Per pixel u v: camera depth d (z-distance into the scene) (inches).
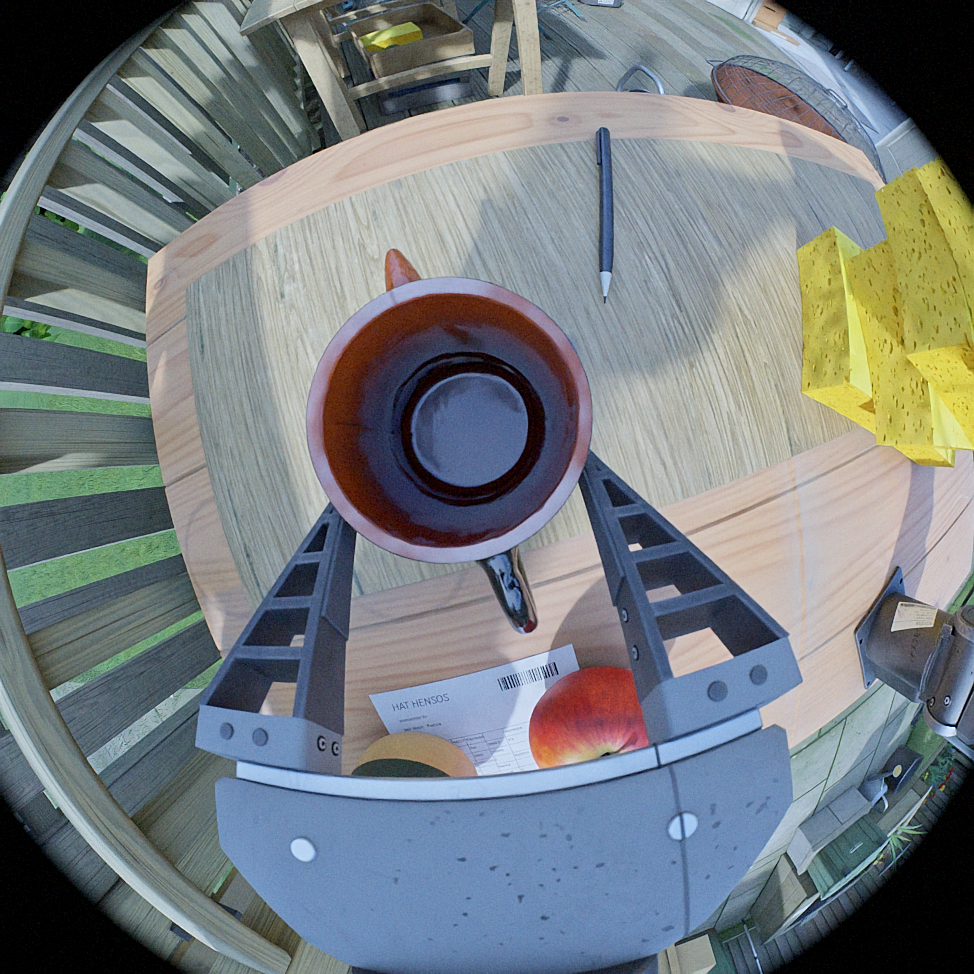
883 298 4.41
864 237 6.82
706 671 2.64
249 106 16.90
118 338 18.42
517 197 7.70
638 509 4.07
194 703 19.03
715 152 7.14
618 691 6.59
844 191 6.67
